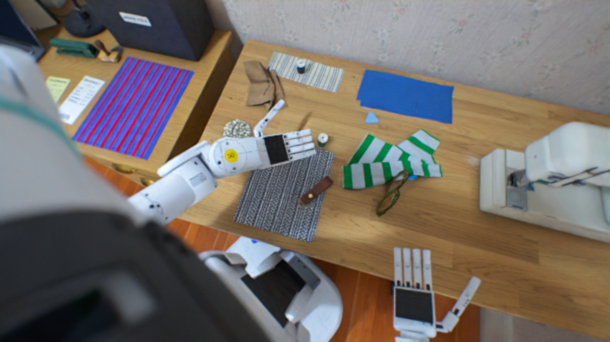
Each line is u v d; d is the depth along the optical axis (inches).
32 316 3.25
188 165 19.63
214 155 20.20
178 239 4.83
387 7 29.91
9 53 6.80
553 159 20.99
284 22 35.49
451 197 29.49
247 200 29.17
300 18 34.26
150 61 35.72
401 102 34.15
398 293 21.89
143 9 29.50
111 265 3.02
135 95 33.62
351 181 29.75
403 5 29.23
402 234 27.95
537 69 31.86
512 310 25.31
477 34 29.95
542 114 33.64
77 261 2.81
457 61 33.81
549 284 26.19
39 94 6.72
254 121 33.08
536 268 26.74
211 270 5.29
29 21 36.67
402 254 27.19
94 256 2.97
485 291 25.93
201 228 56.80
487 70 33.83
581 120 33.33
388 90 34.85
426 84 35.04
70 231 3.02
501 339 44.49
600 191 26.29
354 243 27.58
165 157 30.53
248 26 37.76
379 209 27.58
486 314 49.30
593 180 20.29
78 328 6.23
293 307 31.52
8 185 3.15
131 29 33.03
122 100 33.33
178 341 2.84
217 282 4.75
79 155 5.59
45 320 3.45
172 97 33.52
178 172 19.31
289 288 28.29
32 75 6.76
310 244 27.53
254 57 36.98
